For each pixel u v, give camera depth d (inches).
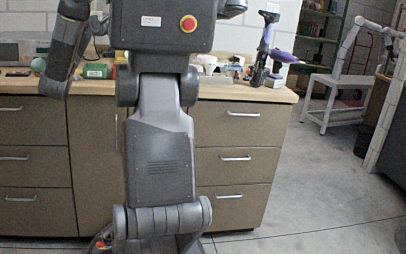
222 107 52.89
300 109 160.16
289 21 73.46
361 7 181.50
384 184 98.72
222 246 66.25
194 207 35.31
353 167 107.73
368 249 68.87
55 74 34.09
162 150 34.58
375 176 103.28
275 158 60.42
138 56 32.27
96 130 49.33
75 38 32.02
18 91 42.88
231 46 73.01
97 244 49.05
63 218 55.18
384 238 72.93
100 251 48.14
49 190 51.95
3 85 41.89
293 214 79.46
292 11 72.49
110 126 49.62
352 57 196.07
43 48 50.49
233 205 63.23
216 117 53.45
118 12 28.93
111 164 52.65
